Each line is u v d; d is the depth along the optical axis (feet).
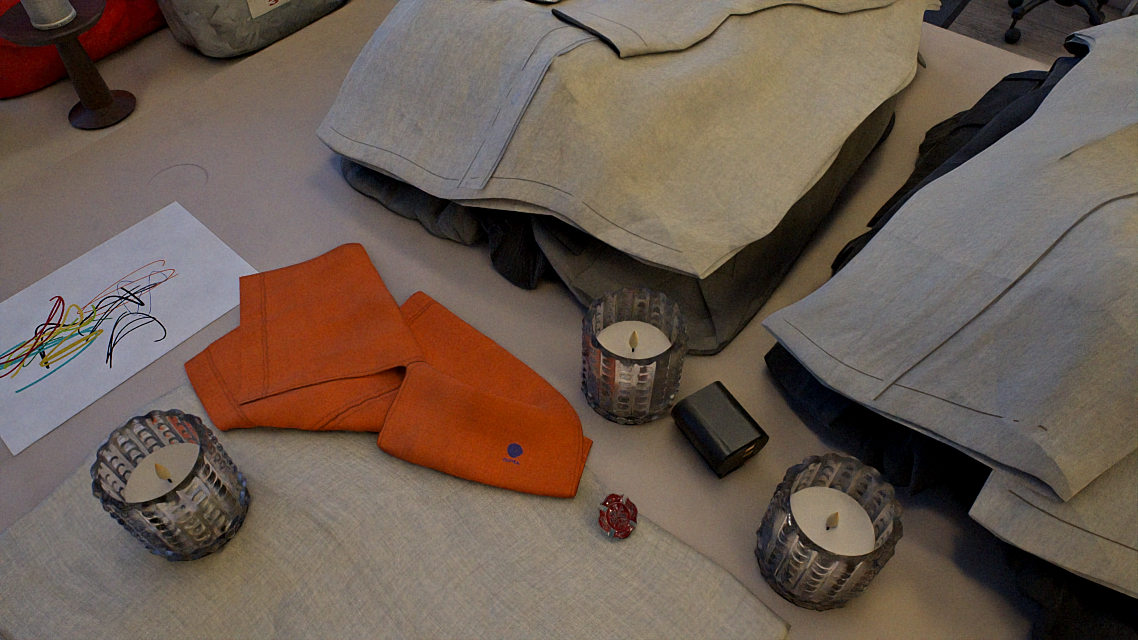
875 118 2.541
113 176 2.538
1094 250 1.385
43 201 2.458
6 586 1.628
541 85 1.954
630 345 1.838
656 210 1.937
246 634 1.575
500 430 1.825
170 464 1.658
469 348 2.026
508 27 2.088
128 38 3.190
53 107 2.968
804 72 2.201
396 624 1.591
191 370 2.006
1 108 2.969
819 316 1.742
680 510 1.763
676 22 2.159
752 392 1.975
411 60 2.216
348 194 2.472
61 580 1.643
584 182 1.946
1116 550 1.348
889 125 2.695
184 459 1.666
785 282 2.224
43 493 1.782
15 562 1.664
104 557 1.679
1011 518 1.423
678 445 1.874
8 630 1.569
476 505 1.768
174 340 2.081
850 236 2.348
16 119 2.920
